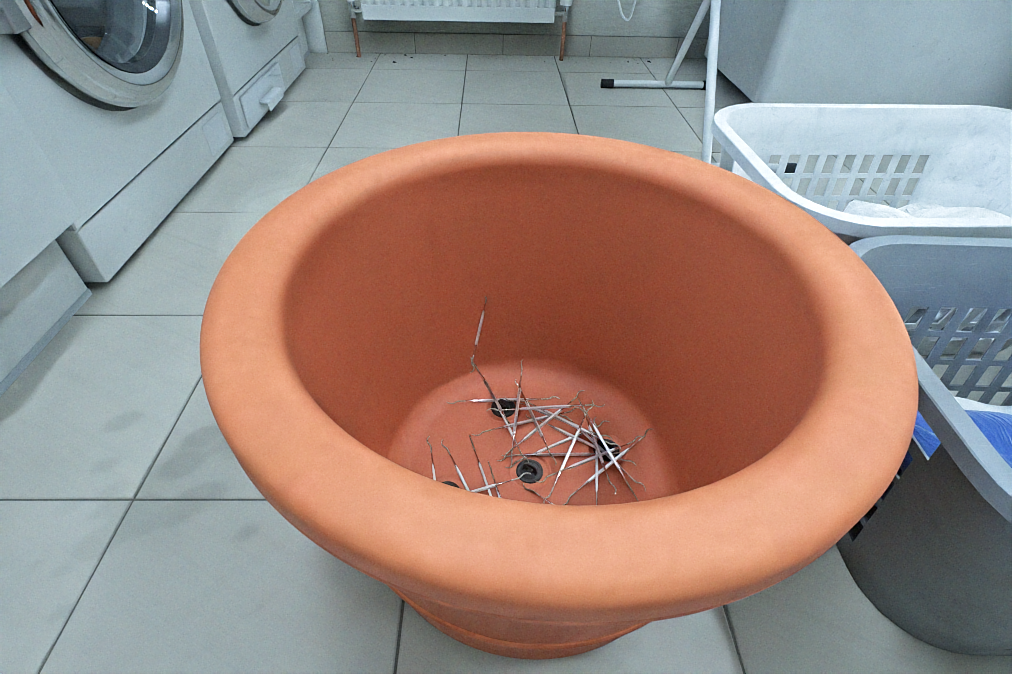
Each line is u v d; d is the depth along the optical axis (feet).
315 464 0.855
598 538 0.772
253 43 4.504
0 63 2.236
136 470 2.090
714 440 1.680
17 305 2.445
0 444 2.168
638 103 5.321
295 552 1.860
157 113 3.308
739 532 0.783
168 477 2.073
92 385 2.415
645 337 2.033
